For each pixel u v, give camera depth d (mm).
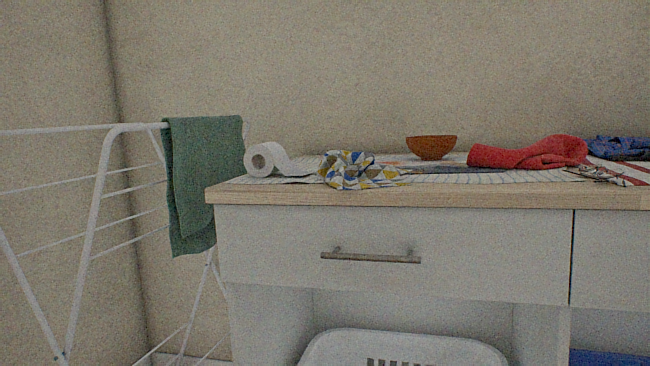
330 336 1284
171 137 967
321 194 743
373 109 1247
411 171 860
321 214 766
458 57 1157
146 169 1507
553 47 1091
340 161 803
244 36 1317
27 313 1174
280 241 799
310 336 1358
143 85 1449
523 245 679
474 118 1174
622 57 1053
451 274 720
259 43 1308
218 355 1566
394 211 728
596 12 1051
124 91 1473
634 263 639
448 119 1194
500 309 1221
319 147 1314
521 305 1061
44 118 1222
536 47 1101
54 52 1253
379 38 1206
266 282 823
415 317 1298
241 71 1341
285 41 1284
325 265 782
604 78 1072
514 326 1172
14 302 1139
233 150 1173
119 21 1430
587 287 663
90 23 1378
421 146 982
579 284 666
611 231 640
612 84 1069
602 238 645
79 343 1340
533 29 1096
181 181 962
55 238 1257
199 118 1032
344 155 847
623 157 863
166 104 1438
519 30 1105
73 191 1317
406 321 1308
